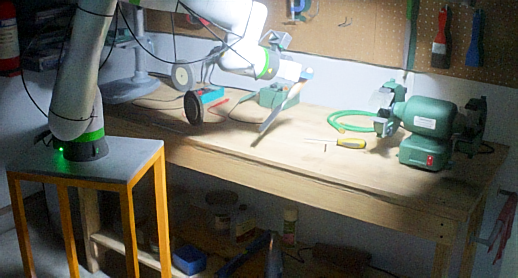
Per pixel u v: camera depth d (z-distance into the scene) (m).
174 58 2.923
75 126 1.651
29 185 3.306
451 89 2.168
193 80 2.594
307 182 1.890
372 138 2.136
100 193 3.200
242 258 2.560
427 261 2.442
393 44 2.225
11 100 3.083
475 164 1.914
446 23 2.078
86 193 2.708
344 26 2.247
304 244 2.736
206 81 2.848
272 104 2.402
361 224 2.582
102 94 2.532
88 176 1.764
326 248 2.586
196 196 3.123
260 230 2.858
